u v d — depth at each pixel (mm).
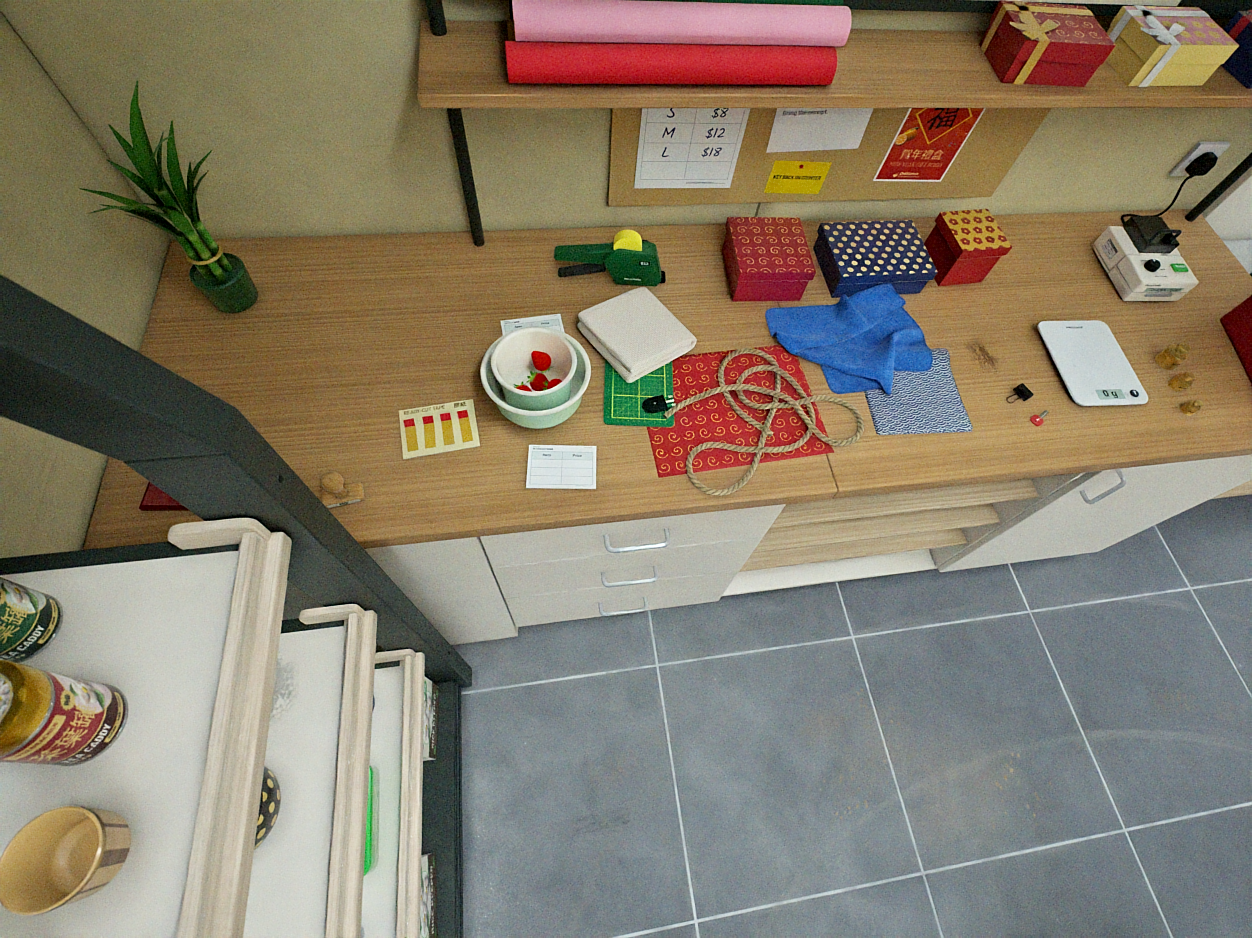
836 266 1310
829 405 1215
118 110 1029
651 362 1173
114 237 1091
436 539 1038
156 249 1209
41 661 605
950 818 1700
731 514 1207
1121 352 1335
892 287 1351
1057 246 1510
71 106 1014
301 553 758
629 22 881
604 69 903
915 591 2007
